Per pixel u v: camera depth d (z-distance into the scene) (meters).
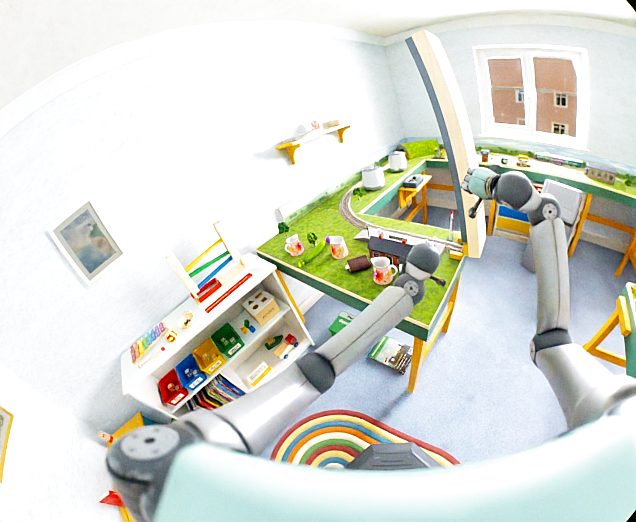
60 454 0.423
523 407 0.791
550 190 1.093
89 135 0.636
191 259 1.226
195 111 0.978
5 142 0.299
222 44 0.898
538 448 0.060
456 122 0.540
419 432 0.977
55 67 0.312
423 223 2.576
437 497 0.054
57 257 0.662
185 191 1.095
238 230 1.400
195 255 1.238
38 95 0.338
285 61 1.211
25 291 0.533
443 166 1.989
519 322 1.214
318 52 1.348
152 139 0.877
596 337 0.513
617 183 0.721
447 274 0.822
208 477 0.081
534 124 1.363
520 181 0.284
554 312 0.256
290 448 1.106
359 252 1.124
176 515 0.059
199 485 0.077
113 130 0.716
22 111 0.309
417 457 0.716
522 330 1.158
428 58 0.456
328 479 0.081
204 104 0.995
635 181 0.593
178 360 1.272
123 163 0.812
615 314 0.403
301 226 1.563
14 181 0.401
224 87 1.029
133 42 0.542
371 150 2.134
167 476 0.102
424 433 0.961
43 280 0.613
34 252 0.559
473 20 0.994
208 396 1.265
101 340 0.895
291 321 1.713
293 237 1.292
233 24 0.828
